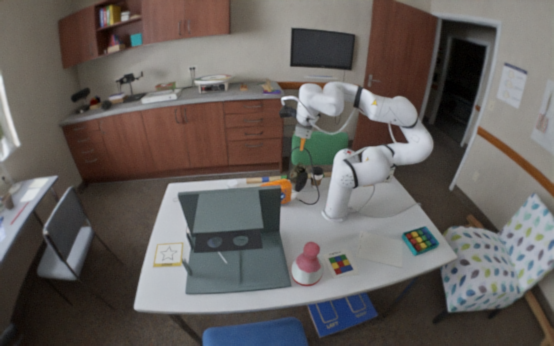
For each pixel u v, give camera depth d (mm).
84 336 888
